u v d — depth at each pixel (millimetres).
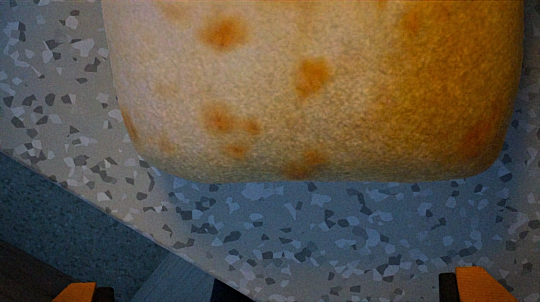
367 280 351
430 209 342
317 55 281
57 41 328
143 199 344
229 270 351
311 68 282
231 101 288
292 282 352
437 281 350
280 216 344
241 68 284
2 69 331
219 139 293
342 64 282
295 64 282
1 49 329
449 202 341
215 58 285
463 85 289
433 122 290
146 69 293
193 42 285
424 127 290
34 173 1218
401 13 279
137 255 1248
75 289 182
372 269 350
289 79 284
